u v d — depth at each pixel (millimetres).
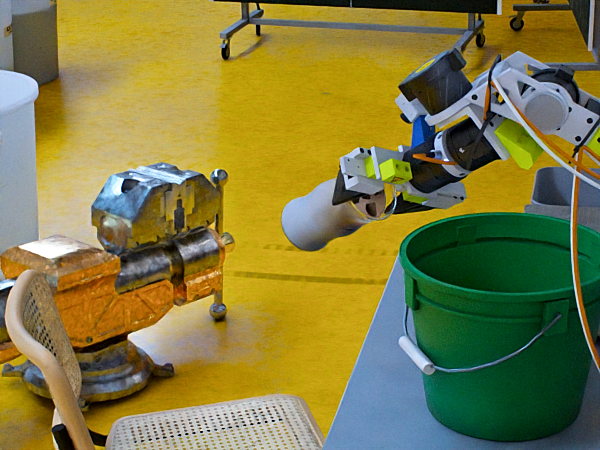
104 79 6934
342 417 1995
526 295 1790
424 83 1528
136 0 8568
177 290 4109
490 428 1912
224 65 7120
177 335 4254
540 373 1864
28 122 4438
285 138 5997
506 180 5444
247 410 2889
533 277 2066
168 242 4085
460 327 1848
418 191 1613
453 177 1583
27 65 6792
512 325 1820
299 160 5726
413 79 1531
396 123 6152
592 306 1847
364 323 4298
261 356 4110
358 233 4977
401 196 1704
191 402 3864
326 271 4673
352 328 4268
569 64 6443
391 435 1945
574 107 1496
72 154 5871
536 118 1501
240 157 5780
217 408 2901
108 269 3790
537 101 1493
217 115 6329
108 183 3975
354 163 1587
